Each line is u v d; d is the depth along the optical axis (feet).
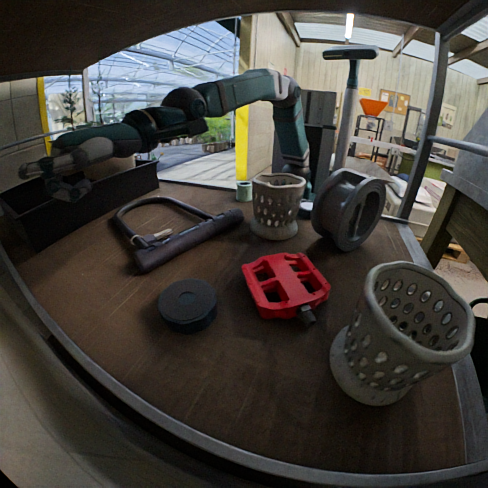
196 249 1.108
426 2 0.542
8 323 0.789
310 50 12.647
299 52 12.962
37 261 0.834
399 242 1.292
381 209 1.161
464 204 1.327
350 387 0.479
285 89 1.506
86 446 0.359
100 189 1.318
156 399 0.440
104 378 0.428
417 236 4.965
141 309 0.721
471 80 9.239
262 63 8.145
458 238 1.356
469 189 1.145
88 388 1.573
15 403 0.222
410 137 13.499
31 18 0.372
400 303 0.588
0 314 0.733
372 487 0.222
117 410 1.625
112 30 1.016
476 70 7.941
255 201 1.185
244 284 0.903
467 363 0.500
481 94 9.142
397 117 13.148
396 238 1.337
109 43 1.245
